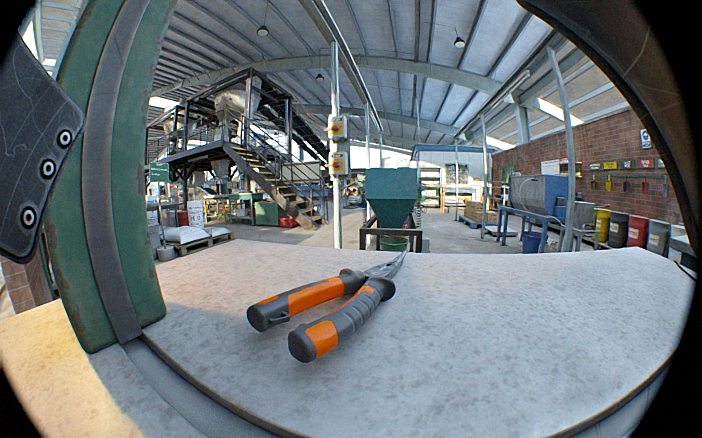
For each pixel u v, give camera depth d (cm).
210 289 20.0
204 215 620.6
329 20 125.5
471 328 12.7
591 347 5.4
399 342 12.6
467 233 373.5
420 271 24.7
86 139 6.7
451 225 462.0
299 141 1512.0
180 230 277.5
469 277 21.4
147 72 10.2
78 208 6.8
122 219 10.3
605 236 163.6
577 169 258.5
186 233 280.5
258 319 12.0
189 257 29.9
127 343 10.0
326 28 131.9
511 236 323.1
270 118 1222.2
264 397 8.1
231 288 20.7
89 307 6.8
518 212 229.1
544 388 5.2
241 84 687.7
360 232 177.0
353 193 1735.0
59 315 6.9
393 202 169.1
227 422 6.8
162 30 9.8
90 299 7.1
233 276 23.9
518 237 311.1
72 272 6.1
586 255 19.2
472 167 809.7
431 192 885.8
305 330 10.4
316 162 519.6
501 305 14.6
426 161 875.0
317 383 9.4
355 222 543.2
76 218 6.7
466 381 8.1
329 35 141.7
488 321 12.9
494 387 7.0
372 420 6.9
